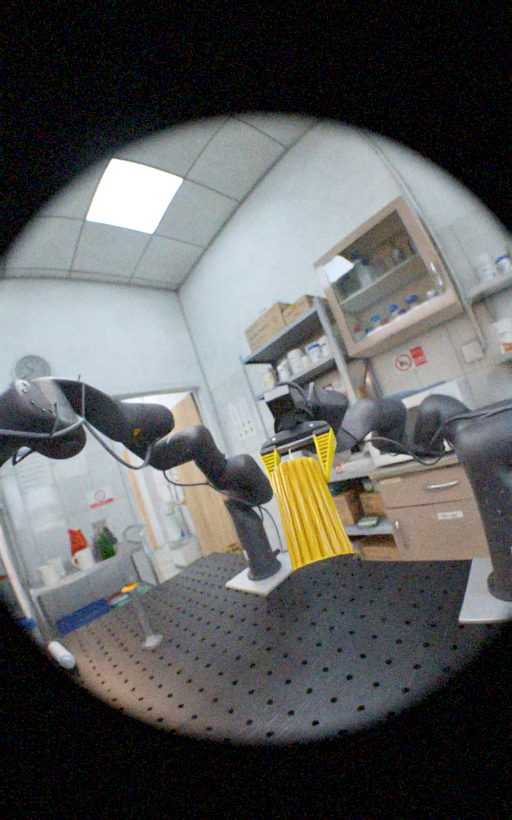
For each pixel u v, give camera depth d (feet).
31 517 5.693
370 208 5.157
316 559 0.816
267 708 1.268
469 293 3.831
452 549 3.790
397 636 1.479
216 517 10.616
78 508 6.439
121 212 6.273
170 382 9.198
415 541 4.179
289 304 6.376
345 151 5.124
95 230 6.473
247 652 1.803
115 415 1.715
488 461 1.301
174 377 9.355
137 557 7.039
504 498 1.281
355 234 4.547
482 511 1.413
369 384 6.014
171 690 1.582
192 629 2.312
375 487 5.700
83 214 5.833
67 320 7.388
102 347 7.928
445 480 3.727
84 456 6.859
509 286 3.891
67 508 6.272
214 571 3.564
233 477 2.664
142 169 5.327
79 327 7.587
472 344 4.431
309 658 1.565
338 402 1.772
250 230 7.408
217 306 8.974
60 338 7.147
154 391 8.738
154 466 2.370
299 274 6.657
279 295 7.198
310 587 2.409
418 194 4.472
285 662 1.596
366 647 1.490
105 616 3.071
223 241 8.213
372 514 5.780
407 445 2.341
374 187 4.981
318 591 2.299
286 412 1.434
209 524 11.130
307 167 5.828
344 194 5.436
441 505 3.818
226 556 3.997
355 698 1.161
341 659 1.468
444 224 4.336
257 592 2.604
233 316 8.546
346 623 1.772
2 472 5.511
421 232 3.835
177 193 6.385
